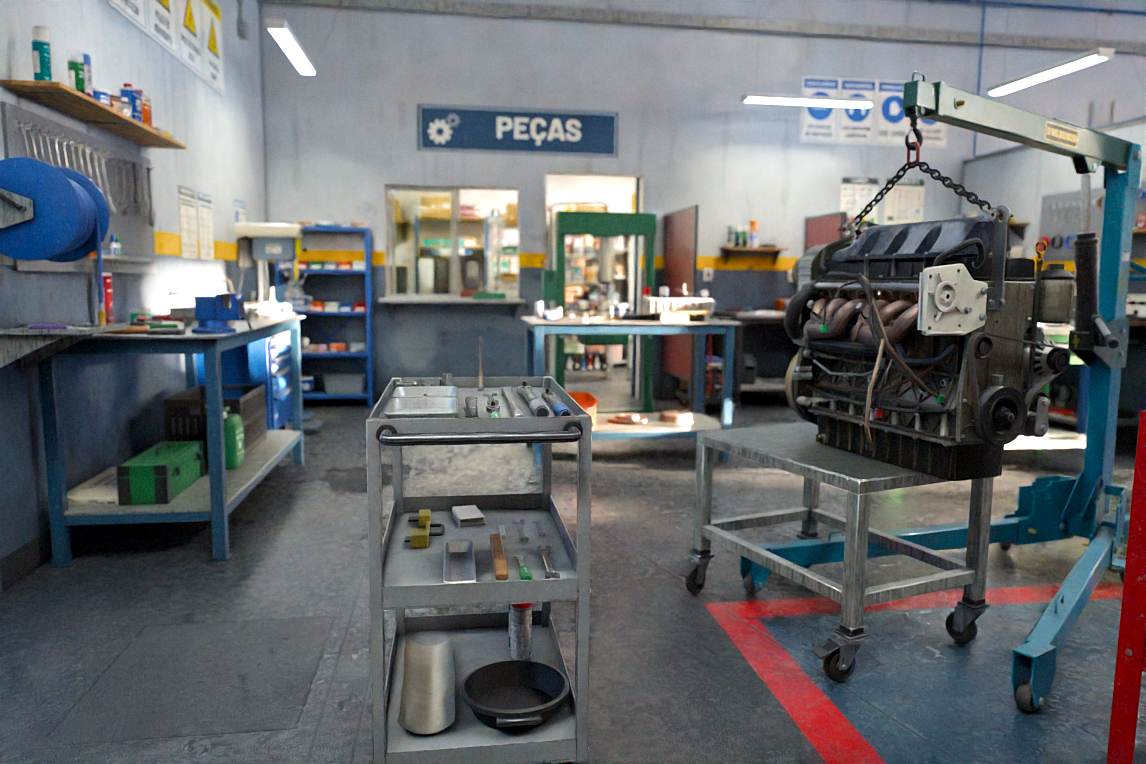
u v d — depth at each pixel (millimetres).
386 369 7383
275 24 5153
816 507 3170
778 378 7961
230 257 5928
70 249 2914
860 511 2250
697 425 5229
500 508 2367
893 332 2208
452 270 7414
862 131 7781
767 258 7797
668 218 7496
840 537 3092
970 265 2145
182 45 4890
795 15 7553
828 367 2675
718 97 7538
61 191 2705
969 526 2518
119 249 3774
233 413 4075
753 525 3047
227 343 3327
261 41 6896
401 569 1869
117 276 3926
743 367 7426
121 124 3630
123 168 3855
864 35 7624
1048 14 7925
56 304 3319
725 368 5075
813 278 2691
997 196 7486
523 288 7481
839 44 7649
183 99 4915
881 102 7774
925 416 2274
